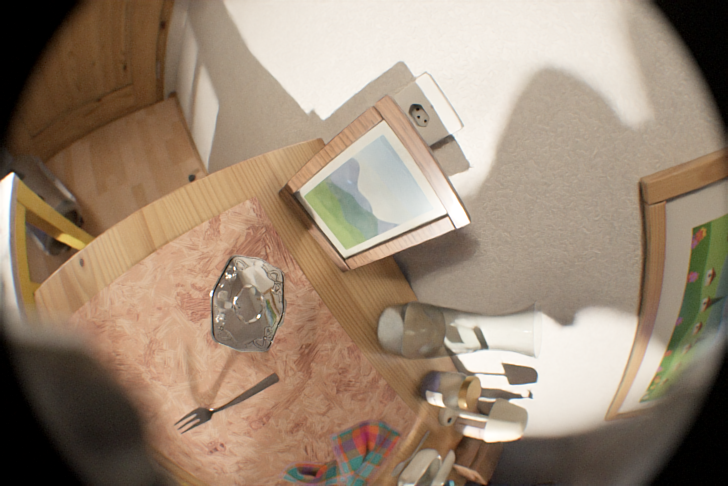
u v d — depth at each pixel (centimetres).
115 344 12.1
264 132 48.1
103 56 24.0
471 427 39.0
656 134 7.7
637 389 14.8
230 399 19.0
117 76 39.3
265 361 23.2
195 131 82.2
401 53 22.4
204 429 15.4
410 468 29.6
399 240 25.9
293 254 29.2
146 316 15.7
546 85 14.8
